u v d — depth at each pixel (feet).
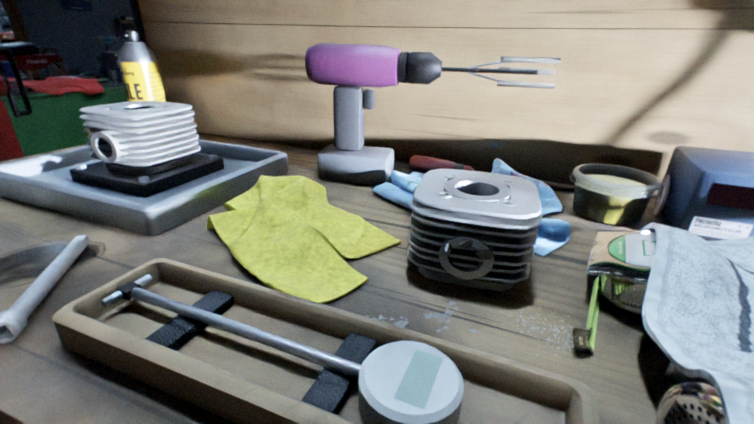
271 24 2.385
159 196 1.678
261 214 1.462
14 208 1.628
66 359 0.895
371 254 1.351
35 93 5.323
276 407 0.680
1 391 0.815
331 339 0.909
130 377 0.851
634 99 1.818
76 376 0.852
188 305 0.925
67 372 0.861
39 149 5.455
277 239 1.286
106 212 1.465
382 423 0.661
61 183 1.790
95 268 1.234
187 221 1.554
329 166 1.982
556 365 0.909
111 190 1.727
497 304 1.112
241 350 0.874
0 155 4.338
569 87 1.899
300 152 2.511
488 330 1.011
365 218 1.618
